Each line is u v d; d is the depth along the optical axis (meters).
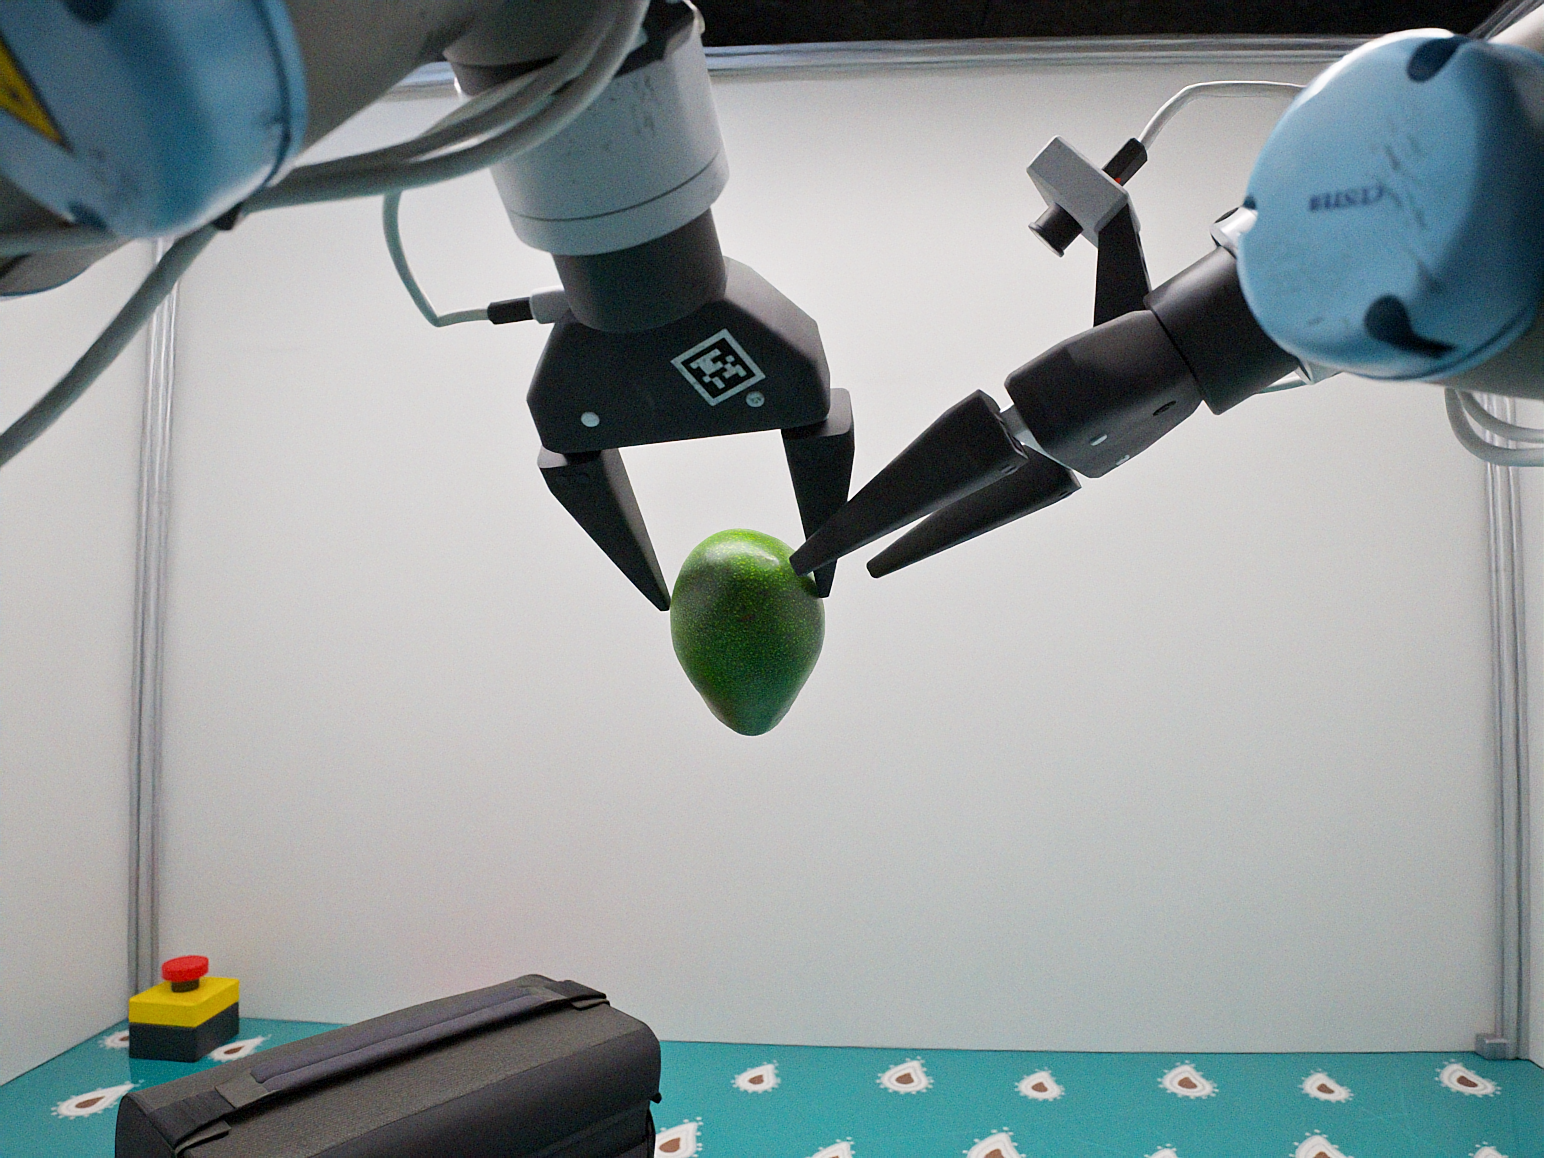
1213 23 1.149
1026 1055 0.874
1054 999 0.884
